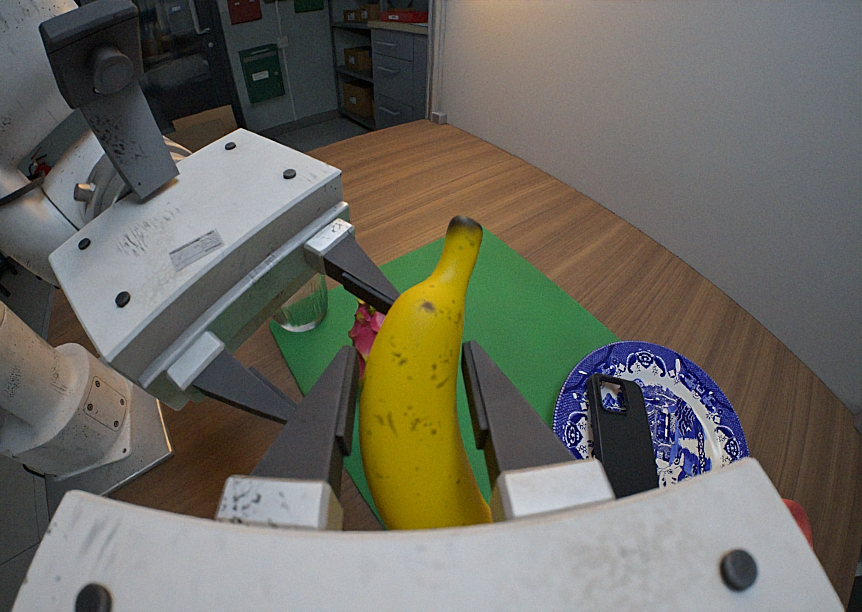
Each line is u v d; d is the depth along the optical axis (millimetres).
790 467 270
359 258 141
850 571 165
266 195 127
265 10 1705
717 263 454
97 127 88
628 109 454
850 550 182
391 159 661
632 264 489
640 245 523
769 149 309
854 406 301
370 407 85
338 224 148
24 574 466
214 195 123
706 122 365
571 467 63
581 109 521
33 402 173
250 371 105
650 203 511
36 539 561
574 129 556
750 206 369
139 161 107
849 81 178
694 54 324
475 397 83
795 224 320
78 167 120
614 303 432
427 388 85
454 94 739
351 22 1910
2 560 454
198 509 242
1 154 79
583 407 313
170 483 252
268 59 1898
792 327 375
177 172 123
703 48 309
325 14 1981
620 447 273
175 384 95
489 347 374
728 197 393
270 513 53
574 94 515
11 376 151
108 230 104
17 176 97
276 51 1898
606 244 516
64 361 218
